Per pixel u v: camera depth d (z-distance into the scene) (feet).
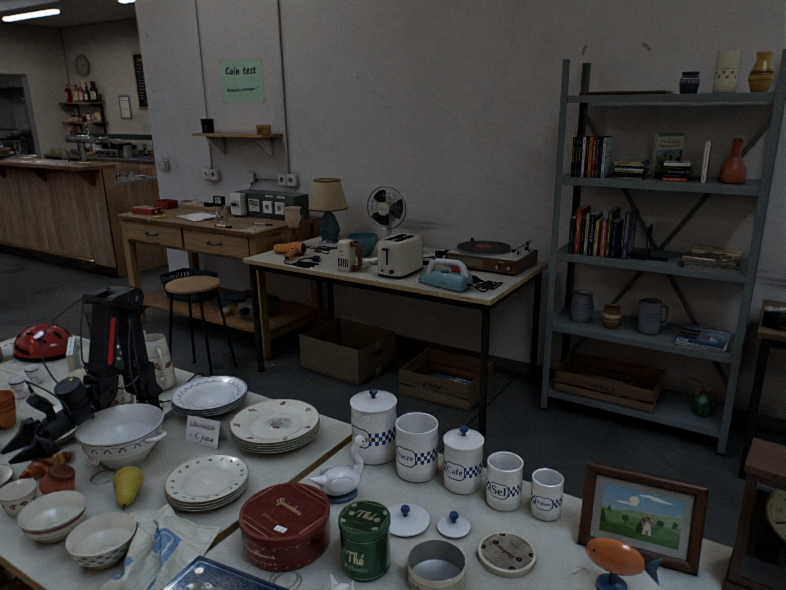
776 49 8.727
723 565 3.892
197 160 15.817
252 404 6.065
